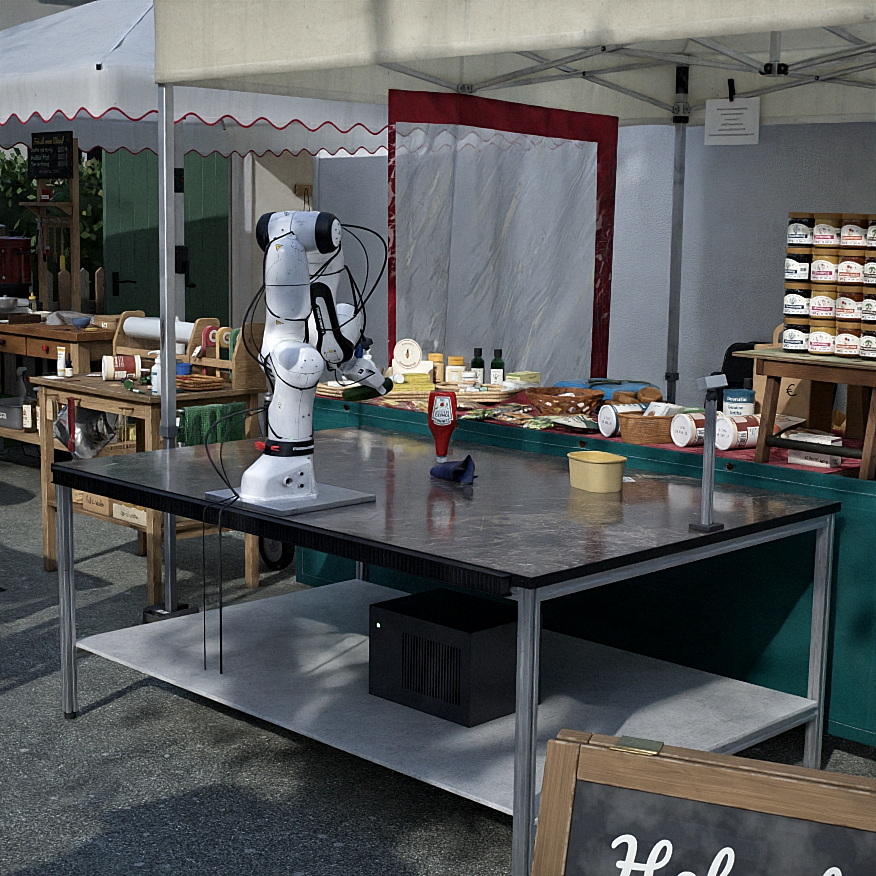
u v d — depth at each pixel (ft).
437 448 14.458
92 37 20.381
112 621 17.912
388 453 14.986
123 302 31.432
